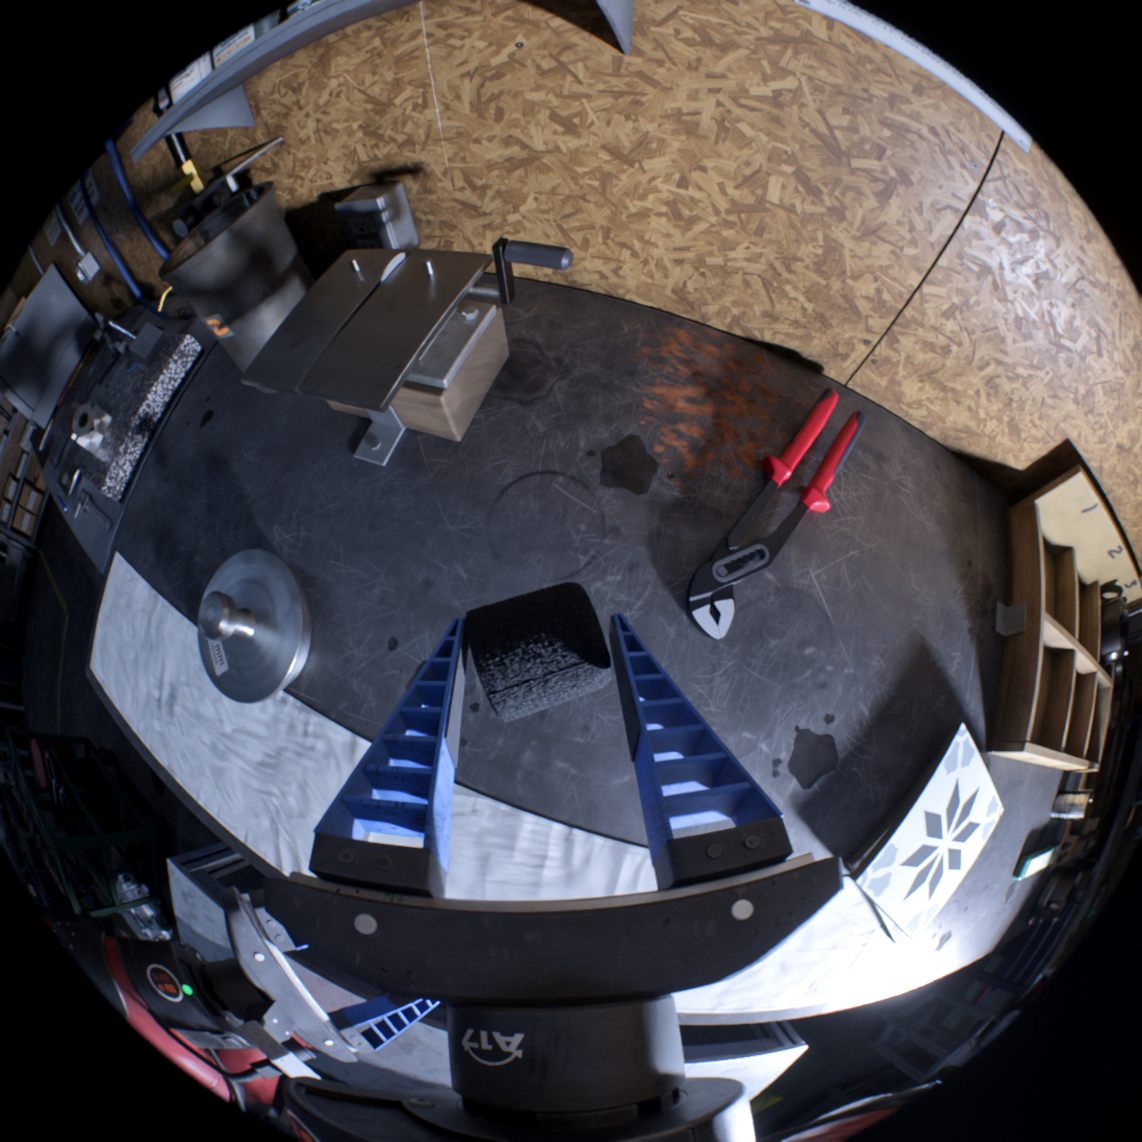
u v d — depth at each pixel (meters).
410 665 0.364
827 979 0.263
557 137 0.265
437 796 0.111
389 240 0.391
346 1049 0.106
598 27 0.118
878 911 0.274
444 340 0.346
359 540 0.392
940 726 0.341
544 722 0.353
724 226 0.318
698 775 0.126
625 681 0.153
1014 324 0.202
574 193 0.335
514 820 0.330
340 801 0.103
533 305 0.464
